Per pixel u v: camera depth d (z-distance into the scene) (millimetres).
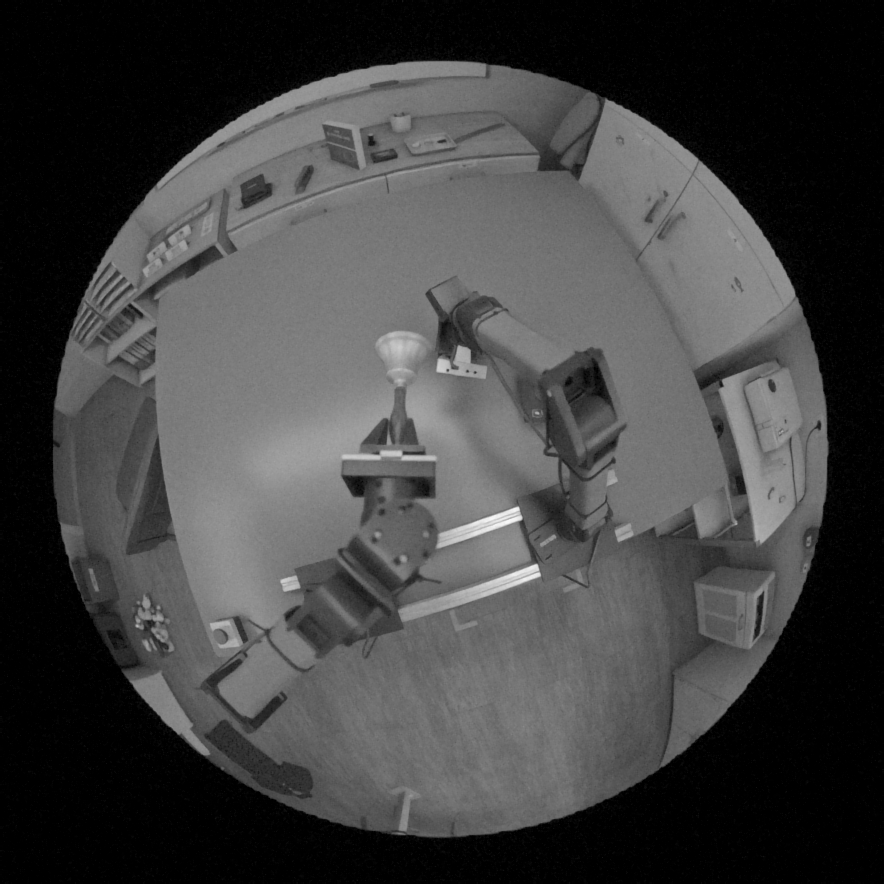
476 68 756
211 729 1413
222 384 866
